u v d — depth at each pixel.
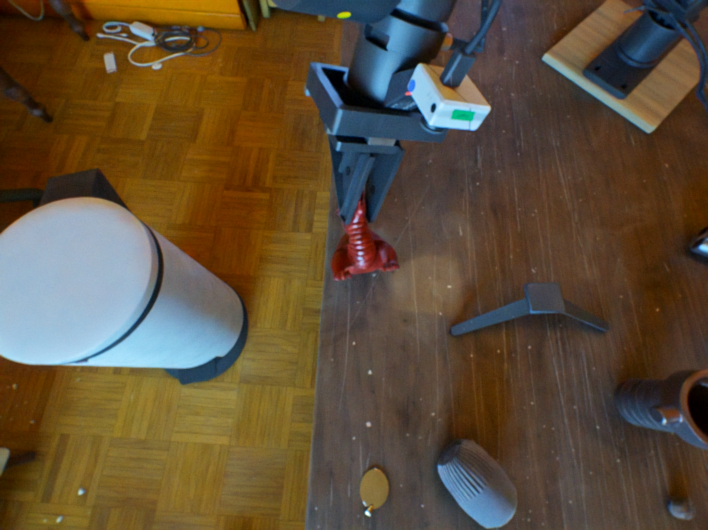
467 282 0.429
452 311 0.417
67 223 0.613
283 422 1.061
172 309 0.687
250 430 1.052
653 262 0.443
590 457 0.369
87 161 1.347
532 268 0.437
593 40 0.552
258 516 0.981
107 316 0.564
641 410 0.353
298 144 1.393
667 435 0.377
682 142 0.505
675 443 0.375
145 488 0.997
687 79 0.529
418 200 0.465
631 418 0.371
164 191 1.311
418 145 0.494
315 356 1.126
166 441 1.037
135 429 1.046
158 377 1.095
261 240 1.254
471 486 0.313
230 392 1.086
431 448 0.368
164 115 1.425
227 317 0.992
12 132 1.383
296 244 1.252
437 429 0.374
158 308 0.639
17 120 1.402
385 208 0.460
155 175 1.333
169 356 0.802
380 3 0.180
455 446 0.350
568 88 0.534
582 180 0.481
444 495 0.354
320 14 0.180
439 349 0.402
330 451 0.365
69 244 0.599
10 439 1.031
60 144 1.369
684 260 0.445
